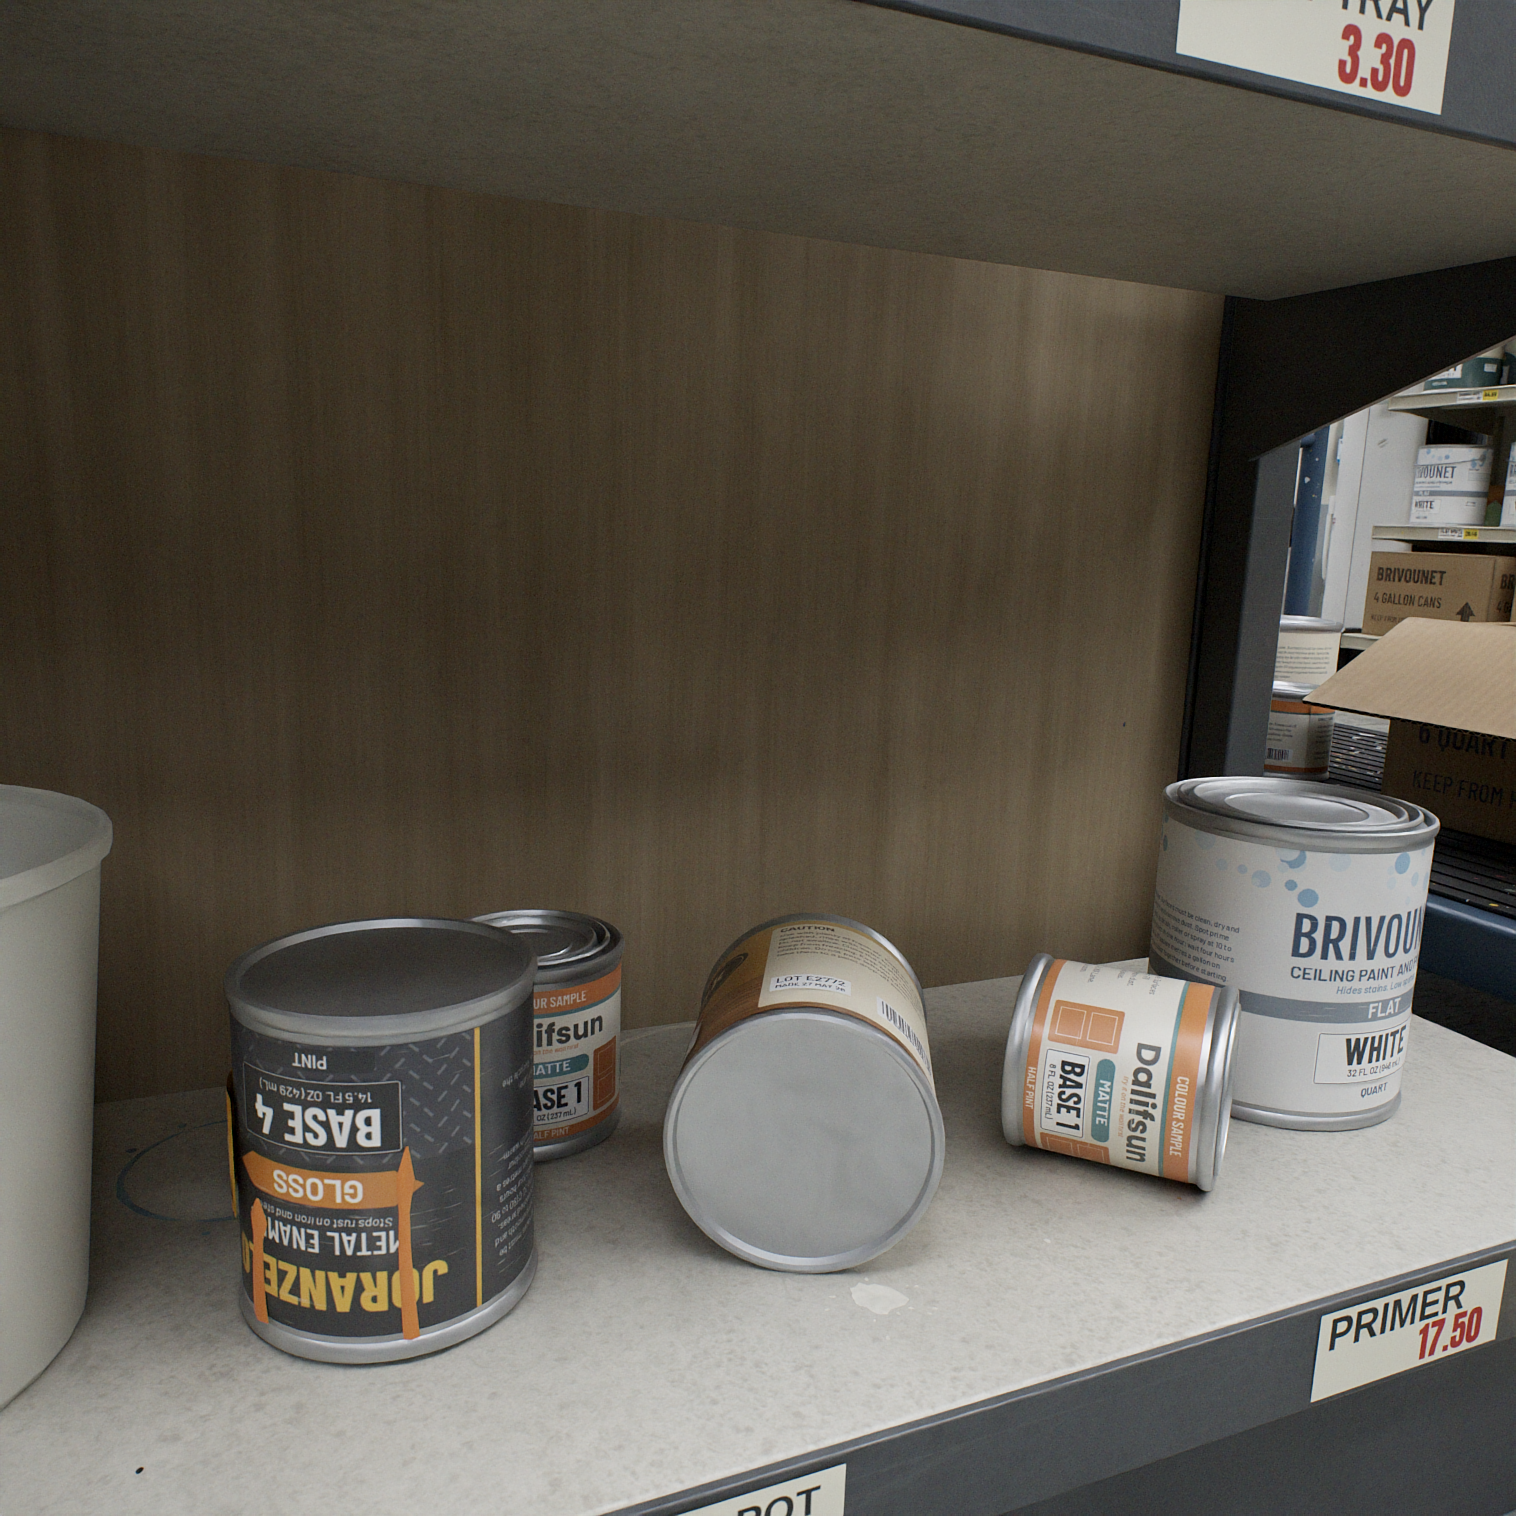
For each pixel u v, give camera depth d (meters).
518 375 0.538
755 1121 0.387
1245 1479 0.408
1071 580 0.676
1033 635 0.673
